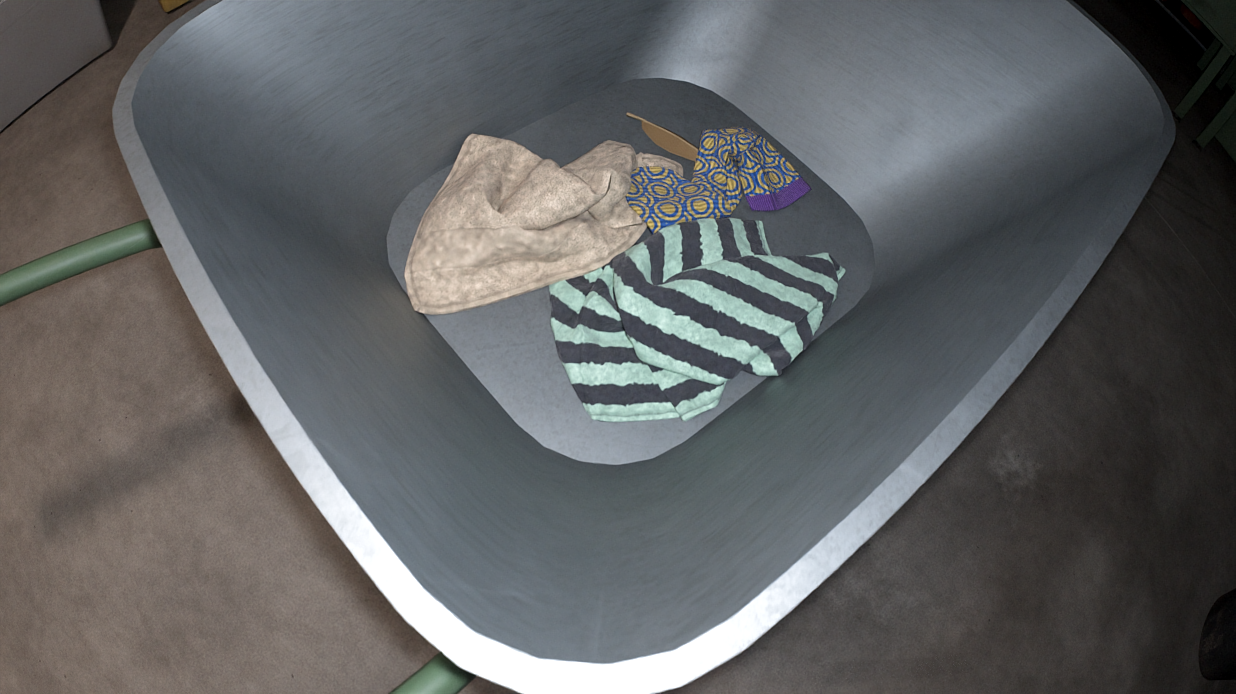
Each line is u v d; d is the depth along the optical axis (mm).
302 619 855
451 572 355
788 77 793
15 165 1103
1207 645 893
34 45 1027
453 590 341
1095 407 1124
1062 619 949
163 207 396
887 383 486
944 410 391
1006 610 952
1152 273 1297
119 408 936
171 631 812
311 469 342
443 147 729
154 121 451
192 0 1342
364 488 356
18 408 902
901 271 720
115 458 903
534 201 667
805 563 344
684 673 318
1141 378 1168
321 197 629
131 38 1279
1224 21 1166
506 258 684
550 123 786
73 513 853
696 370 653
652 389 664
